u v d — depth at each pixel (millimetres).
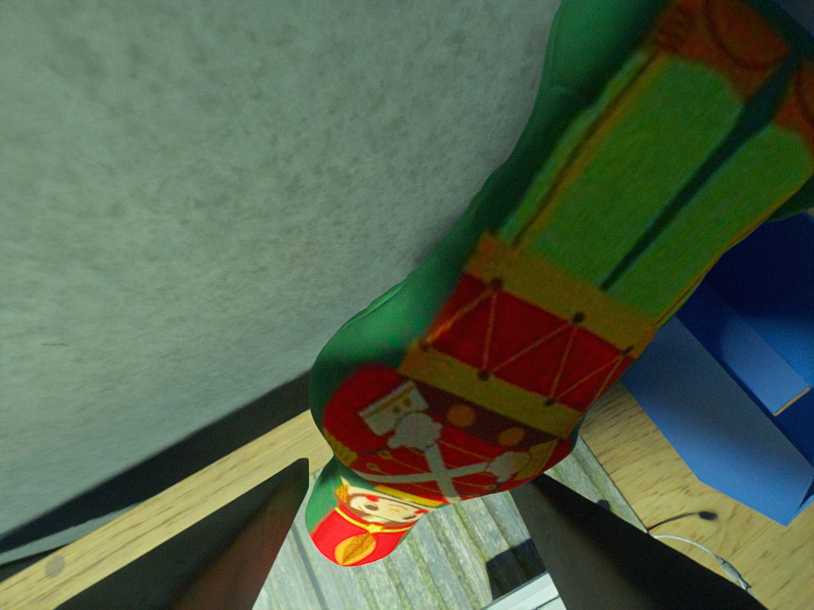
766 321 215
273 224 131
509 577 178
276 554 89
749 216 54
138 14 66
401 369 70
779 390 208
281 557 181
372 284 221
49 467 202
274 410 349
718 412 159
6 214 83
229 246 129
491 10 104
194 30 72
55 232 92
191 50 75
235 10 73
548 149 54
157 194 98
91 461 225
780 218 58
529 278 59
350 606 173
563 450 81
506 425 71
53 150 77
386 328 71
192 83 80
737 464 163
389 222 171
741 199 52
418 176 152
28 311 108
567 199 53
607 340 63
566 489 90
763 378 211
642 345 68
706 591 52
